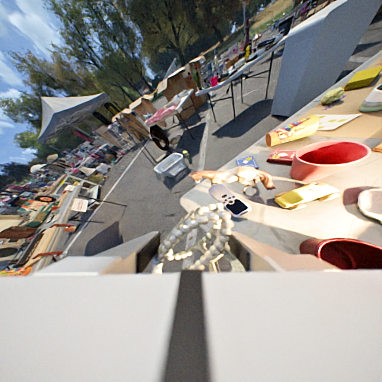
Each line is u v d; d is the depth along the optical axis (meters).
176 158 1.862
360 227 0.195
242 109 2.241
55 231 0.803
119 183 2.671
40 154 37.838
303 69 1.039
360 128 0.302
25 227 0.880
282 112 1.480
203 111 3.315
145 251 0.059
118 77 18.395
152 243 0.069
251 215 0.286
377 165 0.238
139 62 17.676
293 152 0.326
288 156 0.325
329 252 0.191
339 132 0.321
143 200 1.764
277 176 0.321
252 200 0.309
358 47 1.792
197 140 2.261
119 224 1.647
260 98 2.193
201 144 2.079
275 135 0.350
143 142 4.206
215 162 1.565
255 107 2.054
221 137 1.919
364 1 0.765
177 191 1.535
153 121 1.879
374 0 0.773
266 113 1.771
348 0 0.743
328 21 0.803
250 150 0.436
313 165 0.212
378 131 0.278
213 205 0.081
